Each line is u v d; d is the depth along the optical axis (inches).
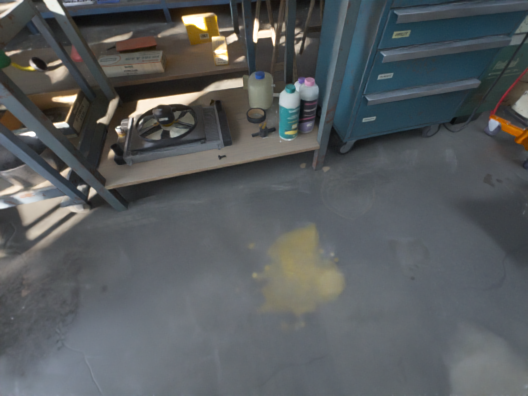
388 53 30.24
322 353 28.17
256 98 44.35
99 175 34.02
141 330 29.48
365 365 27.50
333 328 29.74
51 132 26.57
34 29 82.99
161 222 38.71
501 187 43.57
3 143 25.60
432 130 49.41
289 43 45.75
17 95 23.16
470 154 48.77
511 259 35.31
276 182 43.95
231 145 40.19
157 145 36.64
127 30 86.93
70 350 28.19
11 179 31.10
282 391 26.06
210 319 30.26
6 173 30.01
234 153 39.03
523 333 29.54
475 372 27.17
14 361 27.52
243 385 26.35
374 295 32.13
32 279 33.12
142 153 36.84
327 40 40.65
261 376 26.83
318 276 33.62
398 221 39.11
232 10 61.30
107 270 33.94
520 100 53.34
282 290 32.44
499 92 49.29
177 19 93.97
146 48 56.09
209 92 50.06
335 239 37.08
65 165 35.33
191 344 28.63
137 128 38.29
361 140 51.16
